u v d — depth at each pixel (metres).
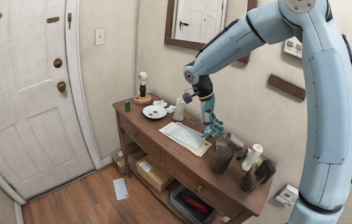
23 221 0.501
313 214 0.074
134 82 1.216
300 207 0.101
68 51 0.689
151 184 1.036
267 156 0.569
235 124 0.668
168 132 0.665
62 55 0.683
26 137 0.649
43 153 0.793
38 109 0.681
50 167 0.868
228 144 0.630
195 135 0.661
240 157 0.529
